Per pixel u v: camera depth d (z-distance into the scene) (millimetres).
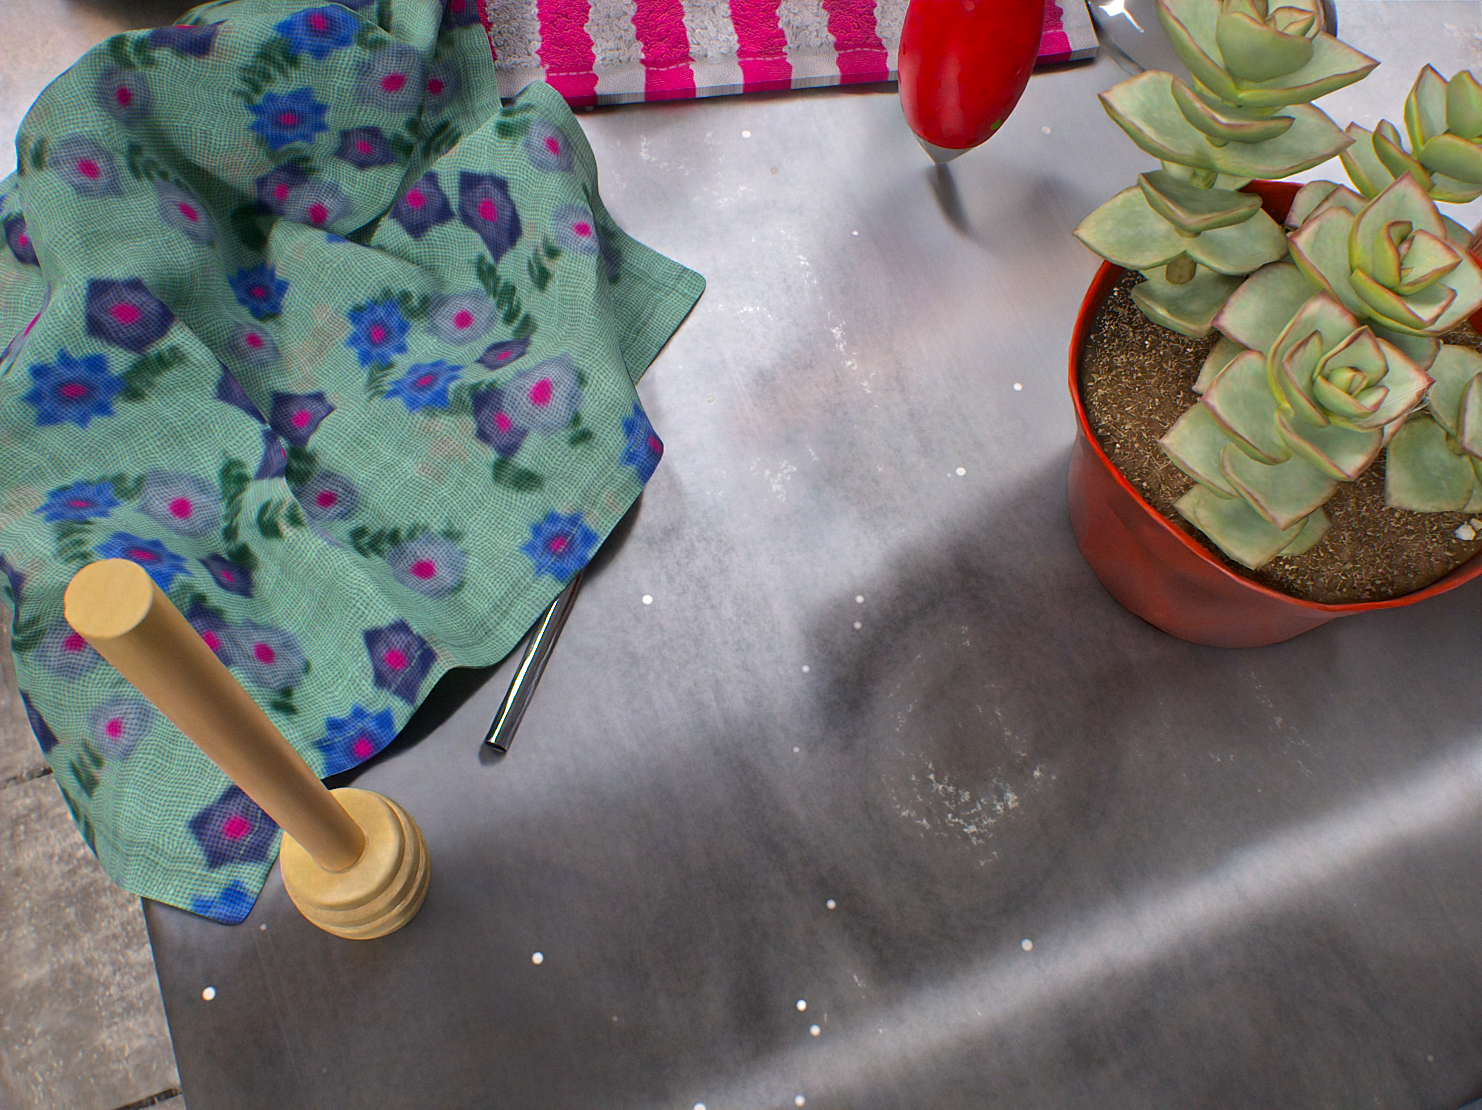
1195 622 323
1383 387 235
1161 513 290
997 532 347
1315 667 337
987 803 320
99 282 313
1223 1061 300
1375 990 308
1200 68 251
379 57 339
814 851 314
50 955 1160
